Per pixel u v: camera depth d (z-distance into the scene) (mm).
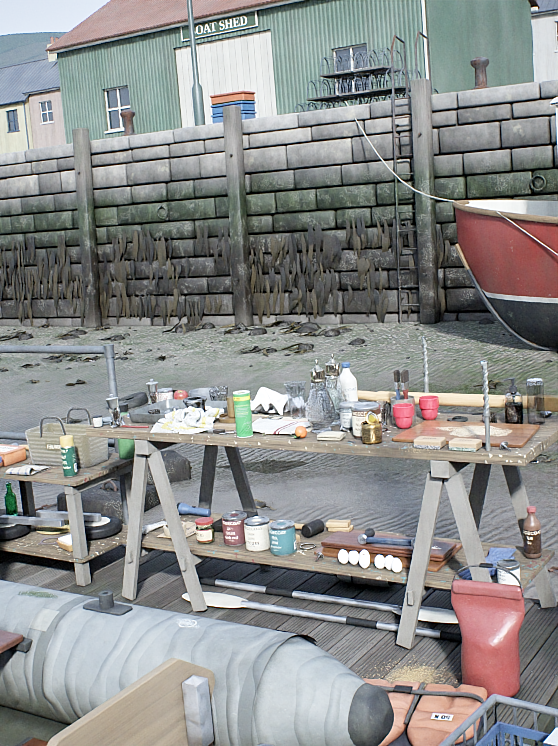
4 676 2832
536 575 3819
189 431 4213
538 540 3927
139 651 2622
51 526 5082
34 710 2837
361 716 2361
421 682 3427
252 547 4283
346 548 4161
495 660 3359
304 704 2389
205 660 2522
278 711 2391
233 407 4282
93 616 2784
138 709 2224
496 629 3370
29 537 5154
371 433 3759
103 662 2655
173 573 4876
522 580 3732
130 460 5016
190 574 4349
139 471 4393
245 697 2415
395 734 3129
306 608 4327
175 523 4340
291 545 4208
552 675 3551
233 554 4273
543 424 3857
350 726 2367
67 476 4763
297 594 4428
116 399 4425
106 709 2134
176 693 2340
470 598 3442
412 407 3958
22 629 2838
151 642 2628
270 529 4211
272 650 2480
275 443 3962
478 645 3370
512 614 3377
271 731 2390
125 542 4578
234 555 4265
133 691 2208
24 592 2991
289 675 2431
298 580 4656
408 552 4012
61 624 2794
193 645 2573
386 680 3621
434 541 4104
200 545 4421
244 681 2437
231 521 4358
